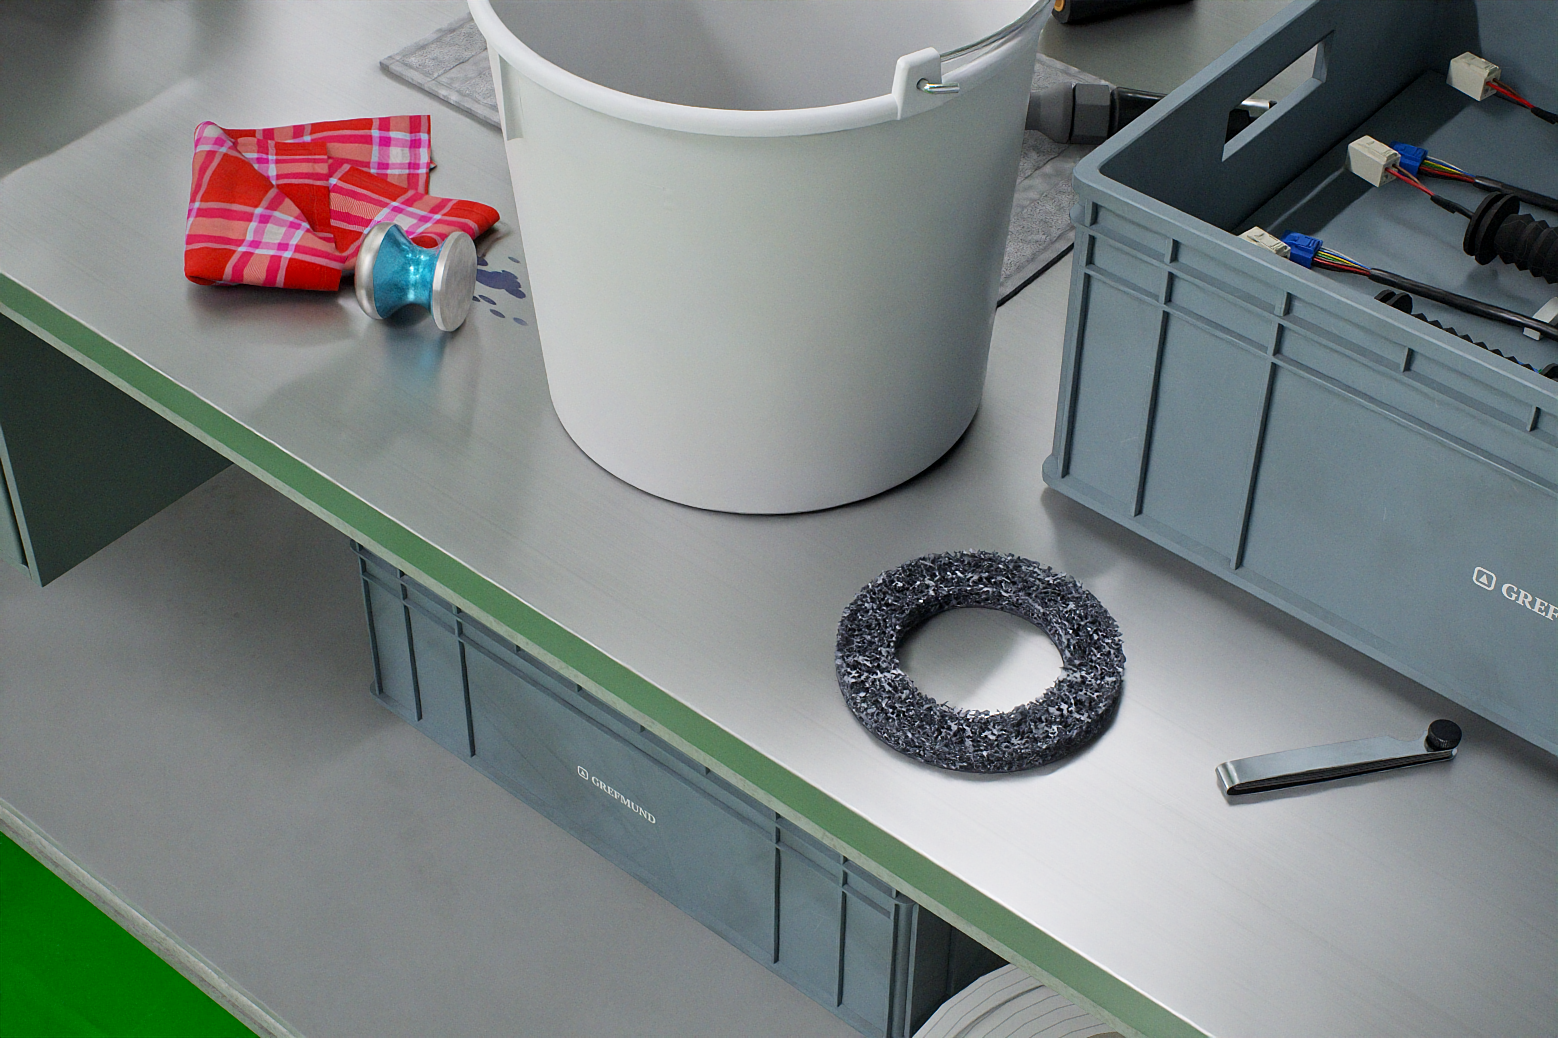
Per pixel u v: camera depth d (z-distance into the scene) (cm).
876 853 128.9
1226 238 126.9
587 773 209.4
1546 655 127.6
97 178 167.7
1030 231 163.7
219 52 179.0
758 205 127.4
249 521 245.5
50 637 233.7
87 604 236.9
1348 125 155.3
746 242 129.2
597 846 213.6
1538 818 128.2
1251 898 124.3
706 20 152.5
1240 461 134.5
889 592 137.6
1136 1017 121.4
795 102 156.4
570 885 213.0
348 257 160.6
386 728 225.8
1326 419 129.0
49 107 173.7
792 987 205.5
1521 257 141.2
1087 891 124.5
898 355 137.7
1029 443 149.0
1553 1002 119.9
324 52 179.2
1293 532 134.7
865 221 129.4
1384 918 123.4
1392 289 143.4
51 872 234.0
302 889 212.4
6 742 224.2
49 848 217.2
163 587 238.7
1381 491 129.1
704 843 202.9
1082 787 129.4
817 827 135.1
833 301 132.7
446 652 214.6
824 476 142.2
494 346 155.2
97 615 235.9
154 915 210.2
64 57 178.3
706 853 203.5
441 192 166.9
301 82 176.3
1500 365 119.7
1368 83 154.7
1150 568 141.3
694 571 140.8
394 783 221.1
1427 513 127.9
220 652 232.5
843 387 137.6
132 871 213.6
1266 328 128.5
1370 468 128.8
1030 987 183.7
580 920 210.3
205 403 151.3
